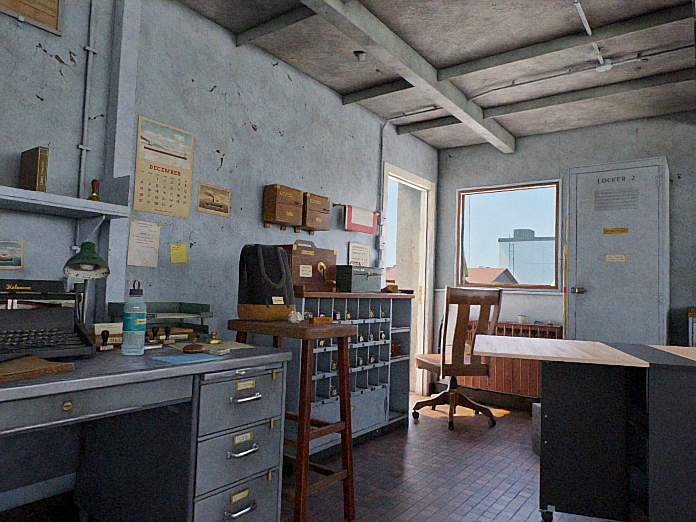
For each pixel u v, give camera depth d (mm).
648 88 3179
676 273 3509
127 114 2085
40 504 1854
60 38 1943
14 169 1811
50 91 1913
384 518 2050
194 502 1450
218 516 1515
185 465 1447
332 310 2762
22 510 1804
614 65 2881
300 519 1773
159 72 2298
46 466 1744
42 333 1429
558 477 2068
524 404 4060
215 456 1507
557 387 2092
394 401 3528
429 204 4591
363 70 3063
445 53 2808
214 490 1505
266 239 2856
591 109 3568
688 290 3459
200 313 2010
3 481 1637
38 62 1878
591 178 3435
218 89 2578
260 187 2820
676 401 1671
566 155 4015
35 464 1715
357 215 3478
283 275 2212
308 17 2359
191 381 1443
